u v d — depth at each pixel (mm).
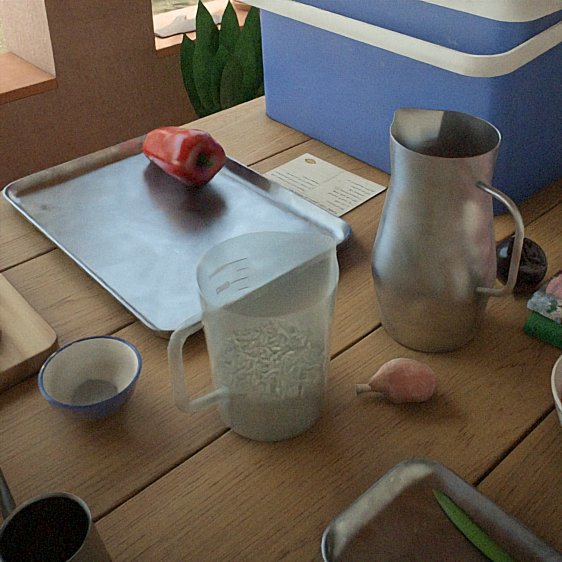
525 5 831
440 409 681
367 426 665
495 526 568
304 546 564
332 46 1063
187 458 641
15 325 757
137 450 644
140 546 565
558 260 881
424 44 856
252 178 1034
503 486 610
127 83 2083
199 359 741
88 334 775
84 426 668
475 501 583
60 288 843
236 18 2124
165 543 567
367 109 1052
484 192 682
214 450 643
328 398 694
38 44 1950
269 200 998
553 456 636
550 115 960
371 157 1079
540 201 999
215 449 644
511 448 649
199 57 1896
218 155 1014
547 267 817
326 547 544
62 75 1939
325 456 637
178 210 978
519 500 599
